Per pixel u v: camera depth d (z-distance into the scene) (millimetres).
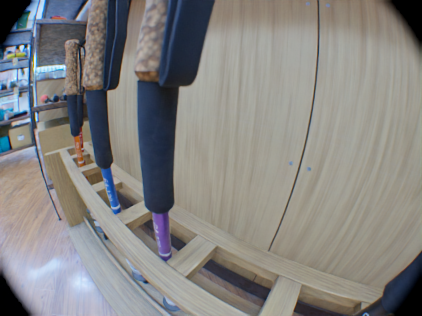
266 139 305
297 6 191
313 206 279
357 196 224
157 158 105
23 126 966
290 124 271
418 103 121
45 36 401
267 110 288
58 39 492
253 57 271
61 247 457
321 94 225
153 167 108
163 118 94
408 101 133
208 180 413
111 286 357
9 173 790
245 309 348
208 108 359
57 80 1121
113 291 344
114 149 700
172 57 61
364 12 128
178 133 430
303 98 245
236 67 296
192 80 75
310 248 298
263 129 303
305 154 269
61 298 276
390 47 125
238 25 263
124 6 107
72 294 308
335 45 183
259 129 307
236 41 278
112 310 315
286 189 305
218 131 360
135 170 620
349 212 237
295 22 206
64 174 478
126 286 372
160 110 90
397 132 159
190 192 463
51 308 226
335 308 274
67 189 497
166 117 95
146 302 340
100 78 140
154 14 62
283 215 330
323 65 208
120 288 360
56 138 556
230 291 446
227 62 303
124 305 313
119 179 338
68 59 235
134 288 373
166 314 302
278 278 158
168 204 129
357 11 135
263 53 258
